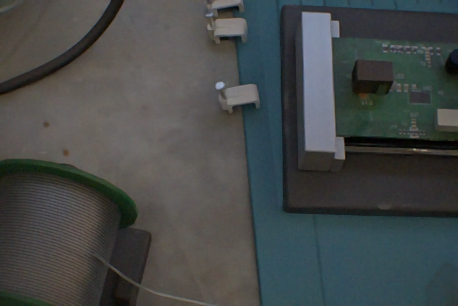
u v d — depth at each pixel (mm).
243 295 389
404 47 409
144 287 352
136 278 380
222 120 418
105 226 338
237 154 412
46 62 423
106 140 410
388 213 398
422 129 394
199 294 387
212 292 388
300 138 395
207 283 389
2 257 322
